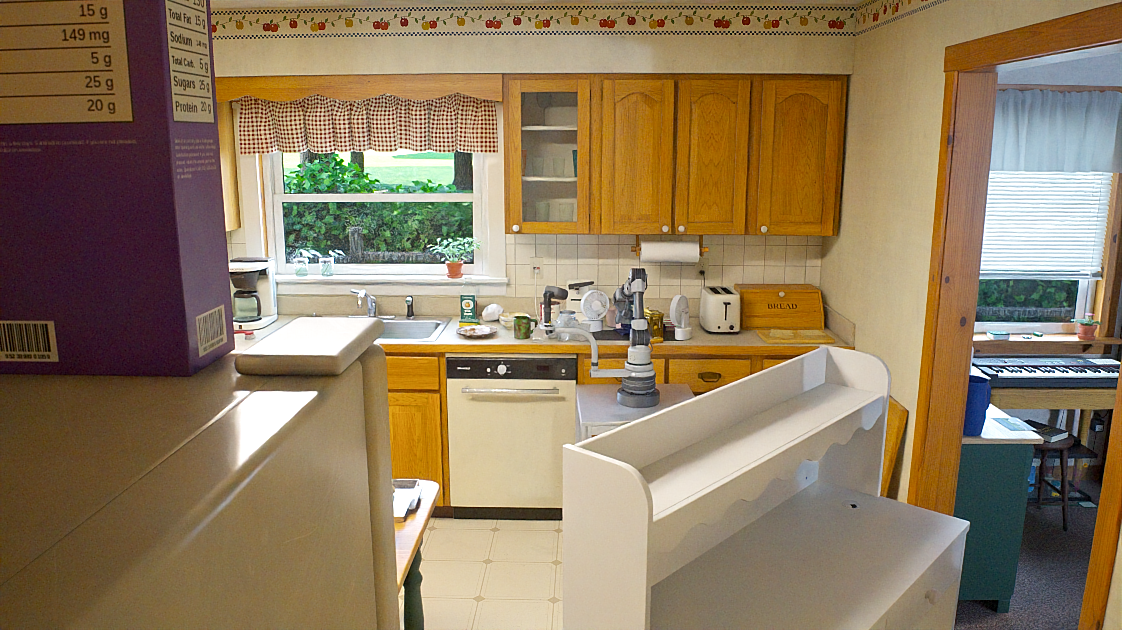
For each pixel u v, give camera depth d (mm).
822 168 3803
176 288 424
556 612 3197
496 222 4211
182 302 426
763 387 2263
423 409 3807
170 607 250
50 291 426
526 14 3686
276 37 3739
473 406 3793
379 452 515
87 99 405
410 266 4355
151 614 239
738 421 2187
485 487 3874
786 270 4225
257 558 320
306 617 377
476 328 3937
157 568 244
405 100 4052
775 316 3975
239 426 358
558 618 3156
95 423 361
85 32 398
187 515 272
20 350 433
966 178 2696
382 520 524
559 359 3732
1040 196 4139
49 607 215
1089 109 3954
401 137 4134
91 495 286
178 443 337
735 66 3704
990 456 3018
